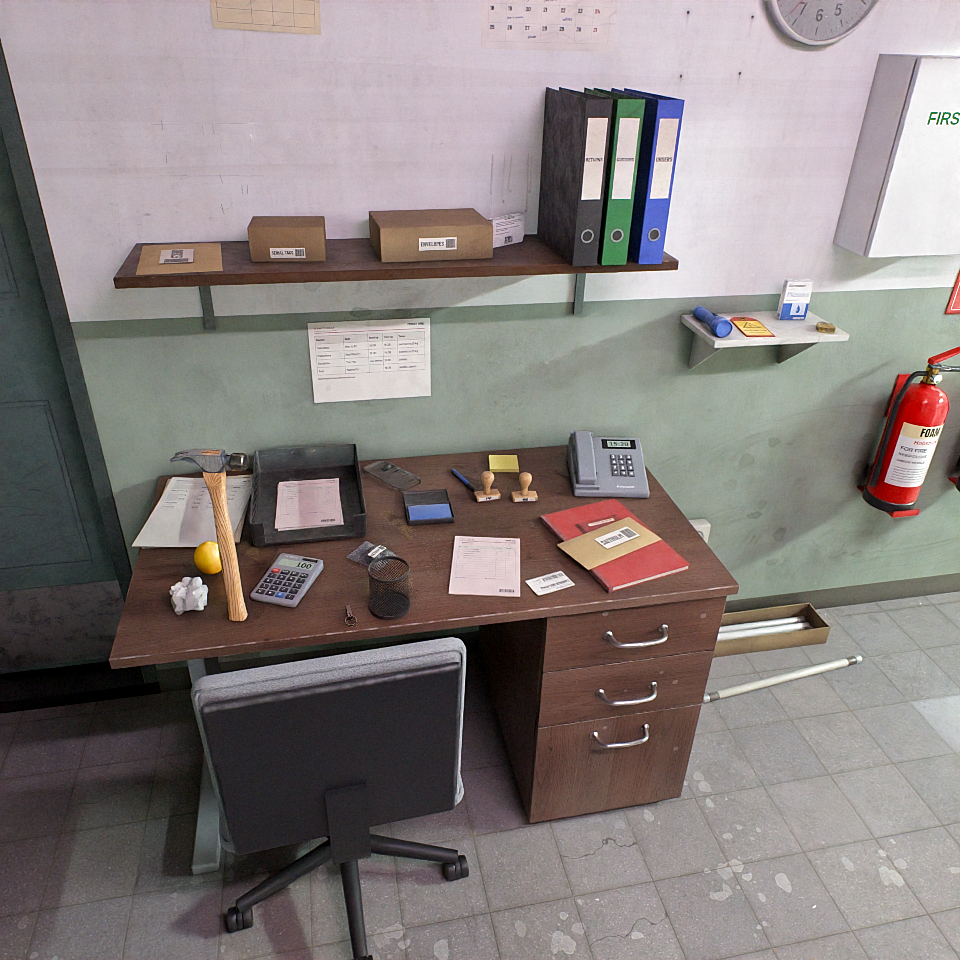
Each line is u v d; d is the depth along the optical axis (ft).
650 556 5.727
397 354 6.509
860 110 6.300
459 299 6.392
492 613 5.196
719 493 7.980
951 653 8.573
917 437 7.455
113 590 7.454
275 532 5.911
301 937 5.751
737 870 6.302
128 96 5.221
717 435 7.612
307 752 4.207
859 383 7.654
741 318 6.827
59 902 5.926
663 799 6.718
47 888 6.017
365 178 5.783
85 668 7.818
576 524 6.062
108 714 7.510
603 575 5.515
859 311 7.243
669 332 6.942
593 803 6.542
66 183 5.399
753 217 6.566
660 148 5.171
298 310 6.165
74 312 5.828
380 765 4.434
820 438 7.895
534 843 6.459
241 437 6.599
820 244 6.819
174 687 7.773
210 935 5.745
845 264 6.968
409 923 5.862
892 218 6.291
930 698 7.986
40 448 6.627
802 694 7.985
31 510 6.887
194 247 5.499
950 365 7.775
